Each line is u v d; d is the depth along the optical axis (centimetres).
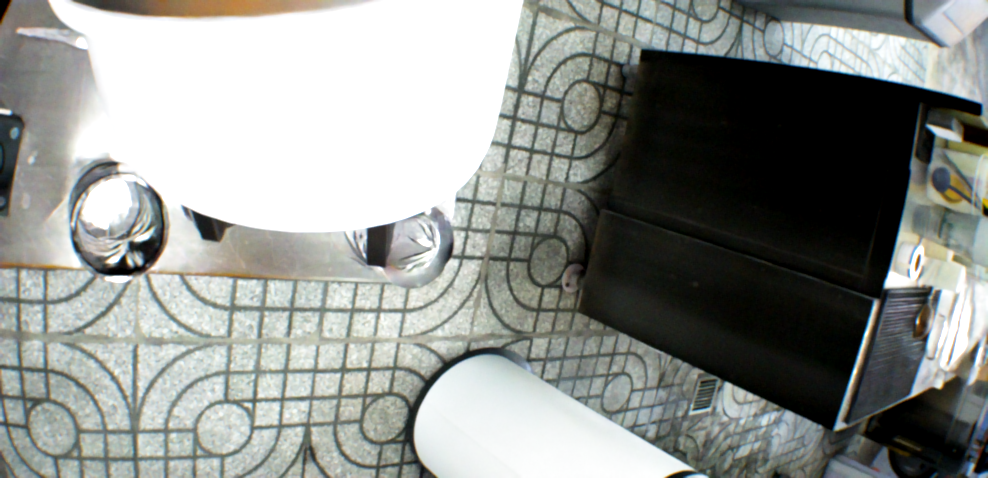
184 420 132.2
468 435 151.9
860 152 123.1
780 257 136.9
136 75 8.8
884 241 118.5
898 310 124.7
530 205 172.8
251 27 6.5
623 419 219.2
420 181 11.1
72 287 111.8
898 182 116.3
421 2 7.2
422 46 8.8
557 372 194.5
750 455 283.8
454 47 9.1
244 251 38.8
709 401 248.9
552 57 165.0
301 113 9.2
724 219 148.1
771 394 133.6
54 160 30.6
